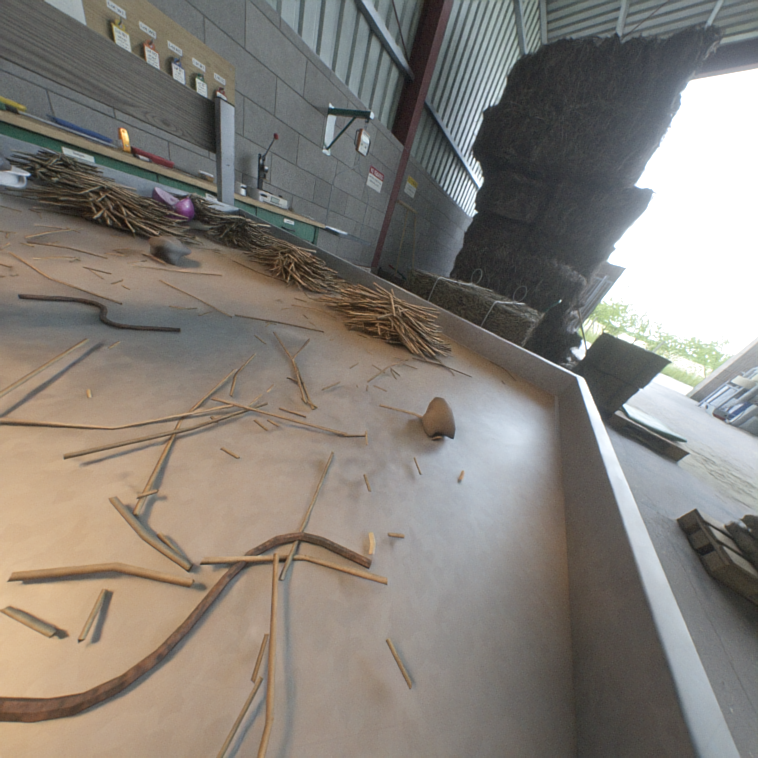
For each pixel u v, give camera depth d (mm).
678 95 2691
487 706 83
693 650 80
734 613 1080
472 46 3516
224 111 716
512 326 658
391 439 179
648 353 2299
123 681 63
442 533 130
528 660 97
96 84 564
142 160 1244
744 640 984
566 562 141
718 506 1881
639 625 87
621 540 116
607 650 91
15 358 133
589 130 3006
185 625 74
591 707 85
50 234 277
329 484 133
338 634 86
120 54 567
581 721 85
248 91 1807
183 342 193
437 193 4224
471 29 3336
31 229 272
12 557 76
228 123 736
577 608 114
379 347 320
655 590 94
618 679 83
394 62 2774
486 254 3754
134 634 72
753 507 2074
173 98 657
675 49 2576
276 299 343
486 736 78
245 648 76
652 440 2659
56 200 355
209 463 121
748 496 2238
